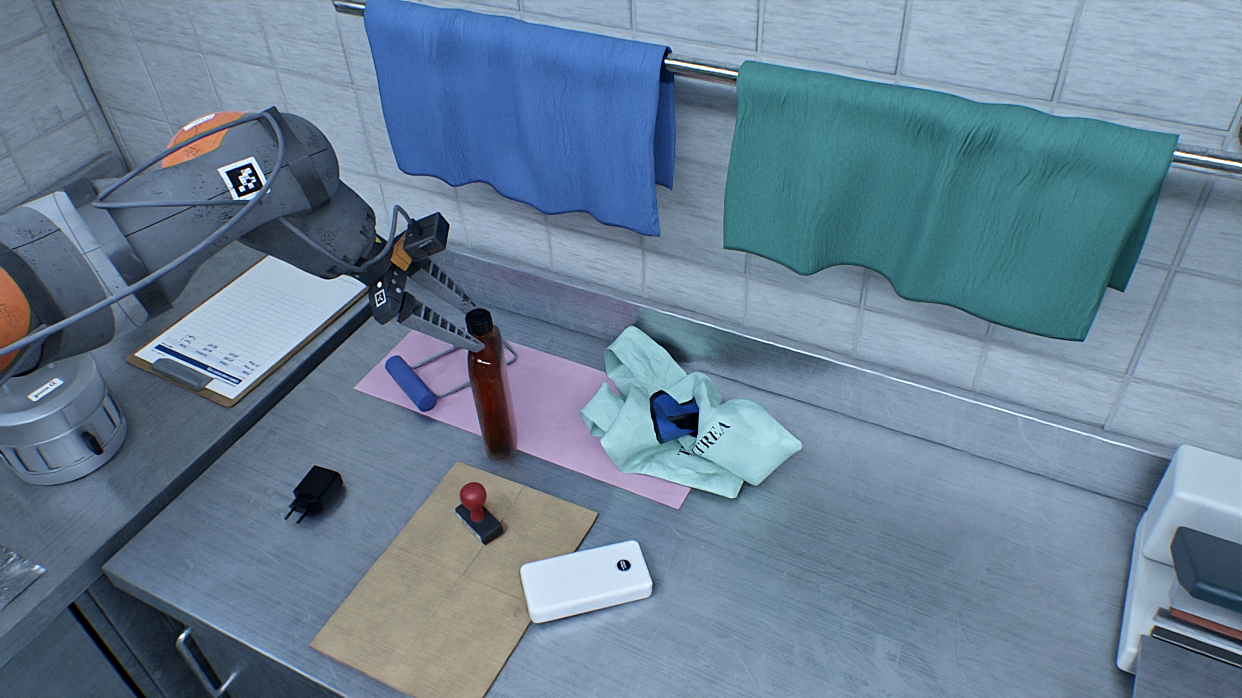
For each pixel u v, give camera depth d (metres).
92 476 1.265
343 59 1.344
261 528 1.186
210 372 1.402
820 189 0.982
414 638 1.054
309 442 1.292
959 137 0.882
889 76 0.986
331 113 1.427
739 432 1.170
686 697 0.992
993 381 1.161
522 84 1.083
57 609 1.146
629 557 1.096
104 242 0.801
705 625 1.054
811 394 1.288
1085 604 1.051
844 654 1.020
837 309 1.205
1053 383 1.122
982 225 0.934
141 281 0.689
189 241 0.851
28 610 1.112
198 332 1.473
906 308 1.154
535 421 1.300
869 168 0.960
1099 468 1.139
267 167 0.887
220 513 1.207
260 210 0.886
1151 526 1.017
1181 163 0.816
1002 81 0.933
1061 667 0.997
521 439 1.276
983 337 1.130
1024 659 1.005
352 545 1.159
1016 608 1.051
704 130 1.133
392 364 1.358
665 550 1.132
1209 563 0.871
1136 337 1.035
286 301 1.521
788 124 0.967
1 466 1.287
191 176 0.853
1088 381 1.098
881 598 1.069
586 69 1.033
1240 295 0.954
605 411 1.247
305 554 1.153
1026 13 0.885
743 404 1.186
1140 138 0.821
